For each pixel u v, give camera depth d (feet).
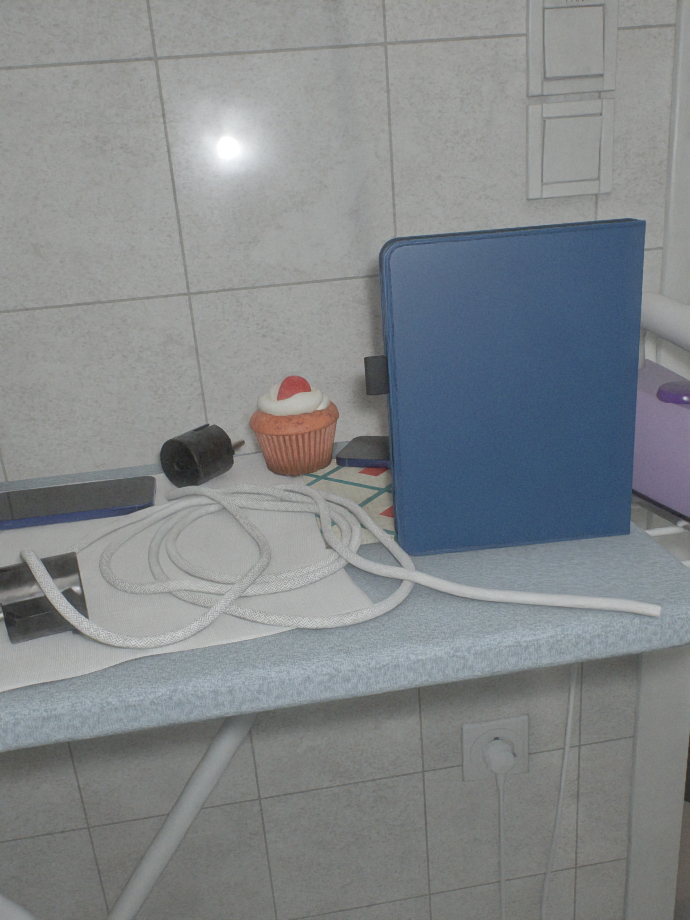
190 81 2.332
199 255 2.495
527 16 2.389
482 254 1.568
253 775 3.173
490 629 1.493
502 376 1.655
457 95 2.450
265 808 3.235
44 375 2.548
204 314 2.557
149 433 2.659
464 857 3.476
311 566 1.720
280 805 3.241
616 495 1.766
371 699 3.135
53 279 2.457
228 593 1.589
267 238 2.508
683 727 3.356
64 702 1.393
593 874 3.622
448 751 3.274
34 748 2.990
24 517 2.066
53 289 2.467
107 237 2.440
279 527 1.969
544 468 1.731
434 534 1.765
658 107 2.548
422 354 1.626
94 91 2.305
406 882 3.476
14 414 2.574
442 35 2.389
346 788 3.261
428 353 1.627
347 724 3.158
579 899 3.661
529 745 3.324
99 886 3.244
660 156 2.600
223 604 1.570
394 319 1.598
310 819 3.287
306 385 2.241
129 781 3.099
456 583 1.602
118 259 2.465
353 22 2.343
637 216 2.655
